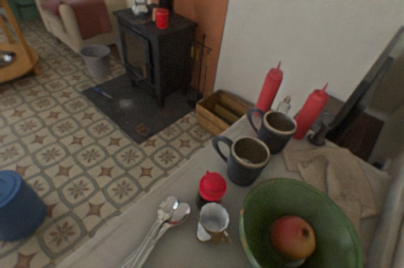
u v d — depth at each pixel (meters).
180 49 1.852
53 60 2.497
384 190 0.631
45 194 1.446
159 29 1.659
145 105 2.137
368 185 0.634
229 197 0.564
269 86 0.697
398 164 0.747
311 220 0.508
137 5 1.700
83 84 2.264
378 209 0.587
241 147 0.597
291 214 0.525
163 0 1.741
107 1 2.316
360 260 0.413
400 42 1.145
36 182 1.495
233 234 0.503
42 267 1.177
